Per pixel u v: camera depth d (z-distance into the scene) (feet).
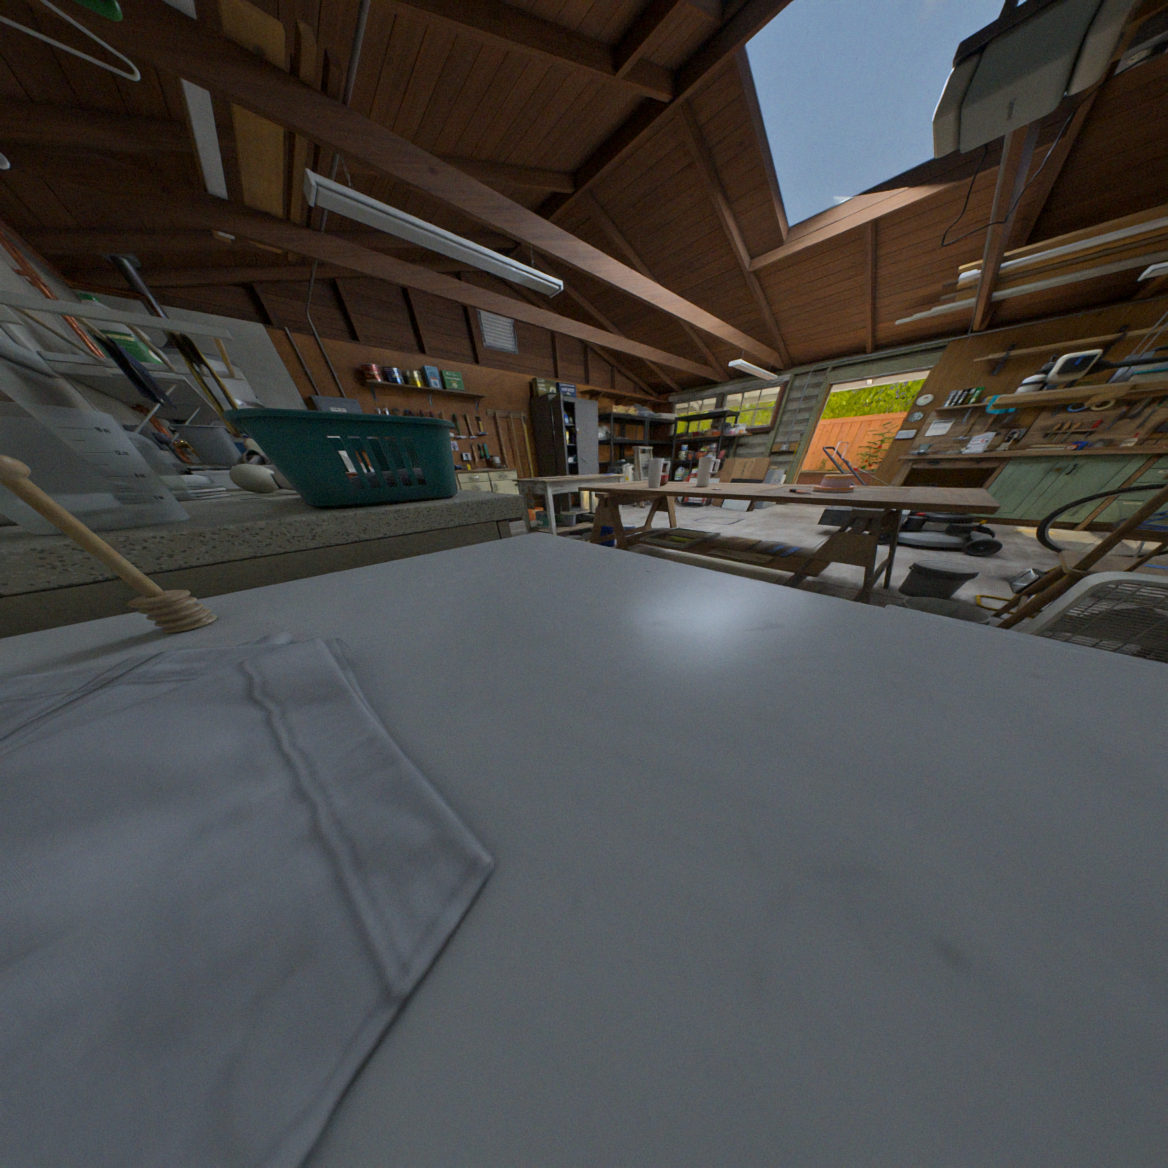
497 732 0.304
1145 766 0.251
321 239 5.406
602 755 0.276
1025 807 0.225
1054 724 0.292
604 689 0.356
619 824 0.223
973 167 6.053
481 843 0.209
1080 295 8.406
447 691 0.362
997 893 0.182
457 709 0.334
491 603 0.589
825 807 0.230
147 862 0.194
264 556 0.856
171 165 4.649
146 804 0.216
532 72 4.801
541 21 4.152
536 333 12.530
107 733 0.235
